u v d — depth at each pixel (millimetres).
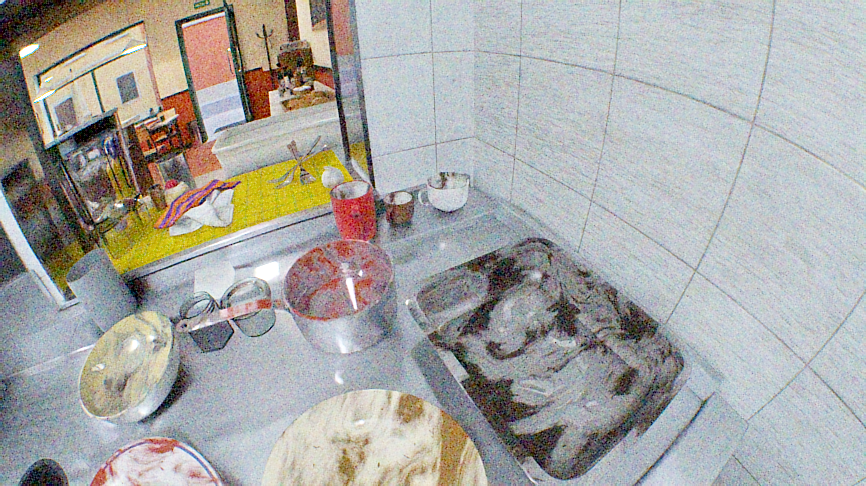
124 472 219
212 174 1010
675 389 277
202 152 4424
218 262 572
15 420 225
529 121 548
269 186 737
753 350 262
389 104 603
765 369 245
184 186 706
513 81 545
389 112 612
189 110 4491
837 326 152
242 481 275
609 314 413
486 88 624
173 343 360
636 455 280
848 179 126
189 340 439
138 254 537
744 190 246
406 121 639
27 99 304
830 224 155
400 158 680
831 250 157
